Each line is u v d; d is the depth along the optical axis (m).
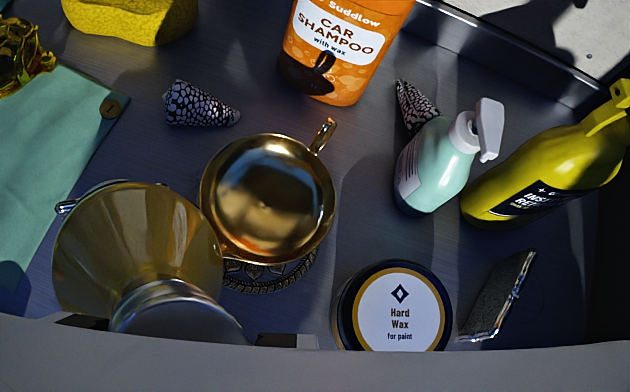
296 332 0.453
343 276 0.480
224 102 0.496
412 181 0.466
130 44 0.512
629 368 0.059
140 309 0.096
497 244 0.526
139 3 0.471
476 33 0.556
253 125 0.511
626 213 0.577
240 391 0.054
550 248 0.540
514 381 0.059
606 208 0.627
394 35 0.423
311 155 0.409
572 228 0.556
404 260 0.441
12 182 0.433
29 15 0.498
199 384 0.055
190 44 0.527
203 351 0.069
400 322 0.422
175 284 0.112
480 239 0.524
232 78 0.524
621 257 0.559
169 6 0.477
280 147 0.413
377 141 0.535
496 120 0.373
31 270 0.417
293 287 0.466
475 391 0.056
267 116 0.518
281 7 0.567
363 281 0.428
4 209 0.420
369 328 0.415
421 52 0.588
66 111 0.468
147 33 0.486
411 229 0.511
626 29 0.471
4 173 0.437
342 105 0.531
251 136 0.402
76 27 0.491
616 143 0.351
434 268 0.502
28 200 0.429
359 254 0.490
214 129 0.501
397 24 0.404
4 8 0.484
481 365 0.067
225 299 0.450
